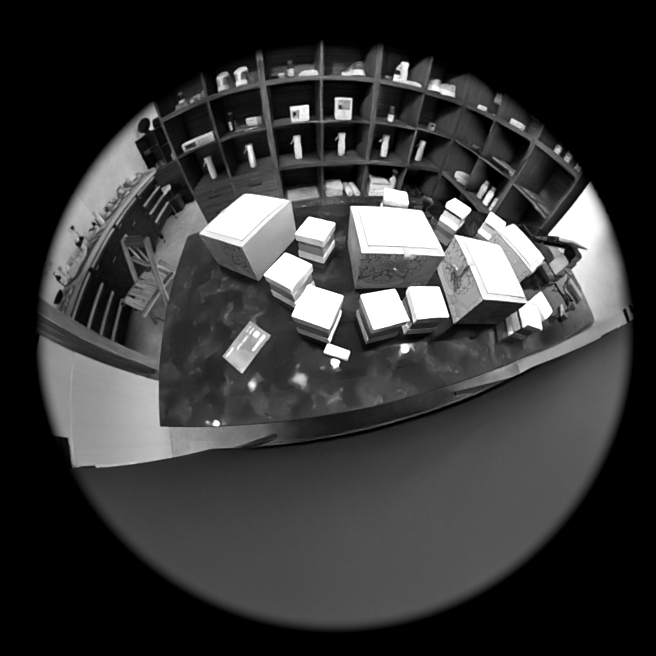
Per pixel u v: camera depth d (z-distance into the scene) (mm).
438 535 62
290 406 314
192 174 1006
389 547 64
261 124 872
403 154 1190
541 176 546
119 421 672
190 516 96
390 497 125
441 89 560
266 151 1183
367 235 306
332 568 54
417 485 132
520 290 283
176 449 1081
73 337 496
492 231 453
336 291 392
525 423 154
